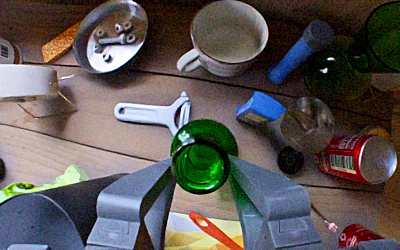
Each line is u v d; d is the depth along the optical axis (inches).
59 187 5.55
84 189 6.23
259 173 3.79
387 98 12.19
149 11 12.80
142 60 12.58
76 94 12.54
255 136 12.20
